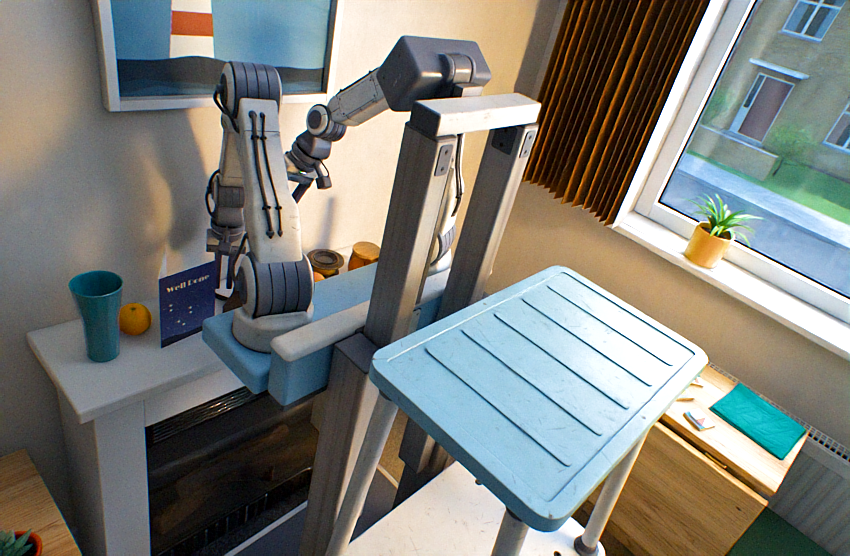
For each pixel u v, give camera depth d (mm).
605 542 1991
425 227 819
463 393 746
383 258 873
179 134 1173
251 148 943
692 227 1868
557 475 672
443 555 1130
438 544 1147
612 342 926
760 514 1645
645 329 983
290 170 1215
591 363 866
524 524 666
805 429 1521
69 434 1289
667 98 1604
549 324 926
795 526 1673
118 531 1318
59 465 1397
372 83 1107
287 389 909
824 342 1543
